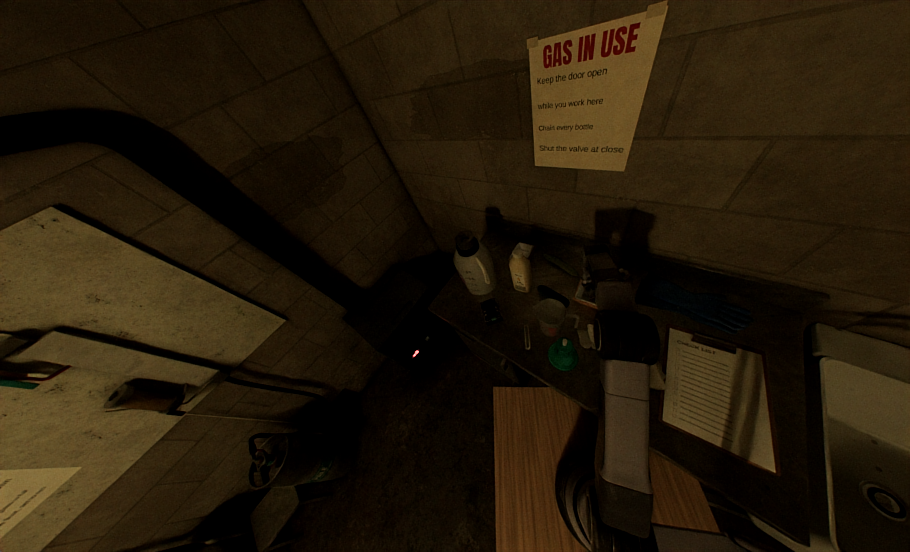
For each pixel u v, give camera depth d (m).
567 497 0.546
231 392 1.170
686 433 0.598
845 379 0.648
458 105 0.871
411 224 1.747
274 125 0.985
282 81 0.962
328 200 1.242
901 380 0.571
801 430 0.546
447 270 2.297
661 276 0.874
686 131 0.553
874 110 0.392
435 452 1.474
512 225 1.188
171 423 1.014
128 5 0.667
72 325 0.749
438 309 1.089
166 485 1.083
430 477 1.402
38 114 0.588
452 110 0.903
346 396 1.777
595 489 0.420
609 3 0.478
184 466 1.114
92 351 0.779
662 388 0.637
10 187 0.621
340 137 1.193
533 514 0.666
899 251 0.493
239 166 0.942
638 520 0.352
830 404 0.727
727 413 0.597
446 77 0.815
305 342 1.389
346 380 1.727
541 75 0.642
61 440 0.803
